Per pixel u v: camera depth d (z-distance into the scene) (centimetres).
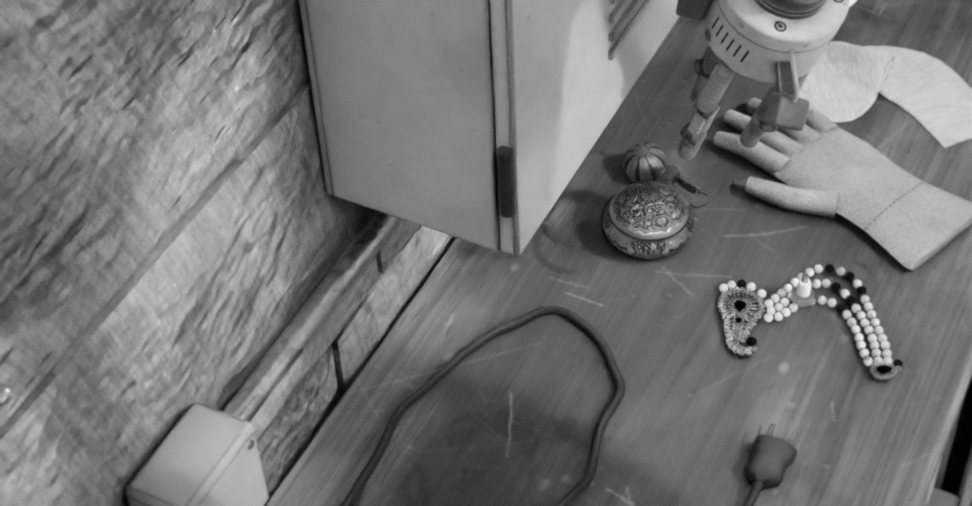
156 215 107.7
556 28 114.4
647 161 156.6
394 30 112.1
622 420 138.6
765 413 138.5
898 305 146.5
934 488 232.5
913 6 176.7
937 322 144.8
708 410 139.0
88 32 94.2
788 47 120.9
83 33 93.8
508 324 145.8
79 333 104.2
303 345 126.0
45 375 102.7
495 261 152.4
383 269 144.1
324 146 124.0
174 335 113.6
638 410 139.3
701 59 138.5
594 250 152.9
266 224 121.0
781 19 120.8
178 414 117.4
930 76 168.0
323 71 118.4
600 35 123.5
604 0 121.9
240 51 110.3
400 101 116.6
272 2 112.3
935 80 167.6
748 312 145.9
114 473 111.8
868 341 143.6
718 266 150.8
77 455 106.8
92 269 102.8
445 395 141.4
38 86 91.5
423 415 139.9
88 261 102.1
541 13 110.8
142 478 112.9
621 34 127.9
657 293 148.7
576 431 138.0
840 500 132.0
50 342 101.0
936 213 152.2
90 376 105.6
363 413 140.4
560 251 153.0
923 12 175.9
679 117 165.6
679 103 167.1
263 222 120.5
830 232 153.2
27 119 91.6
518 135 113.8
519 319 146.2
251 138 116.0
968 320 144.9
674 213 148.7
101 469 110.1
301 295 129.8
